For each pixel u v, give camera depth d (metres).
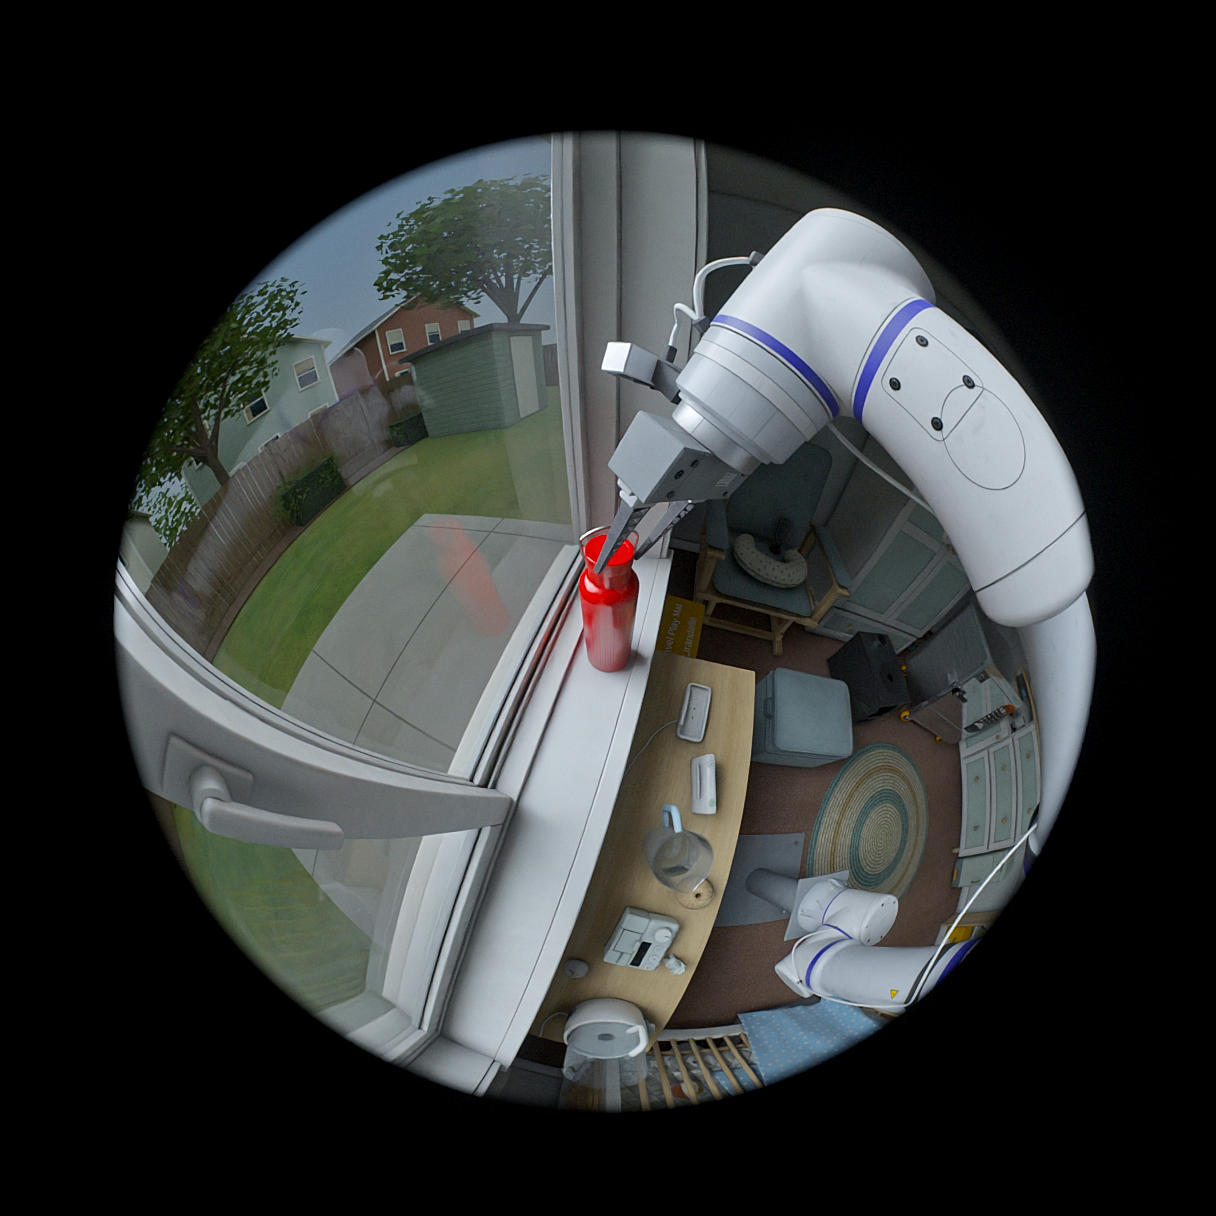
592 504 0.507
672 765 0.562
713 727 0.610
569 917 0.222
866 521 0.960
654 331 0.241
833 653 1.442
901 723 1.087
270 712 0.068
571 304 0.197
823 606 1.073
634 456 0.143
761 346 0.078
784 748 0.829
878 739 1.064
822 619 1.371
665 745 0.590
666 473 0.135
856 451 0.124
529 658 0.411
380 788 0.103
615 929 0.325
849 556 1.121
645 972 0.256
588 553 0.276
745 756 0.561
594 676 0.439
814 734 0.815
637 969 0.263
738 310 0.071
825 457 0.923
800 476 1.026
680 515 0.255
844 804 0.890
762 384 0.092
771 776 1.058
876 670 0.986
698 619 1.070
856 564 1.053
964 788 0.544
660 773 0.552
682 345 0.250
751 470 0.153
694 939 0.305
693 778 0.525
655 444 0.130
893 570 0.917
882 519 0.828
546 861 0.273
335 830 0.053
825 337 0.054
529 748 0.359
